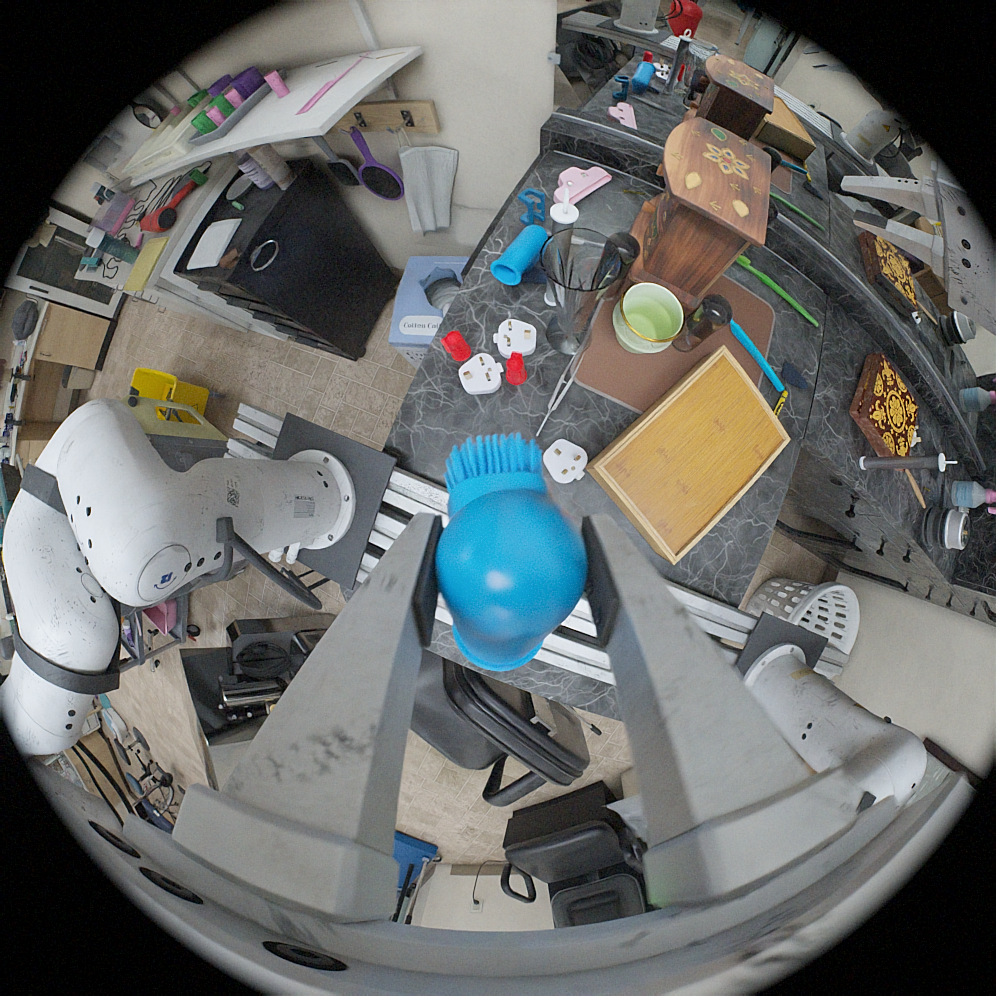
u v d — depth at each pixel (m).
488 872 1.496
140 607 0.827
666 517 0.390
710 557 0.449
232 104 0.202
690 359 0.431
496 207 0.706
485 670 0.475
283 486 0.299
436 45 0.227
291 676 1.111
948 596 0.479
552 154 0.416
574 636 0.448
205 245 0.572
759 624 0.406
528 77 0.288
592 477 0.451
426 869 1.606
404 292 0.932
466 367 0.433
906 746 0.134
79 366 1.219
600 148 0.376
